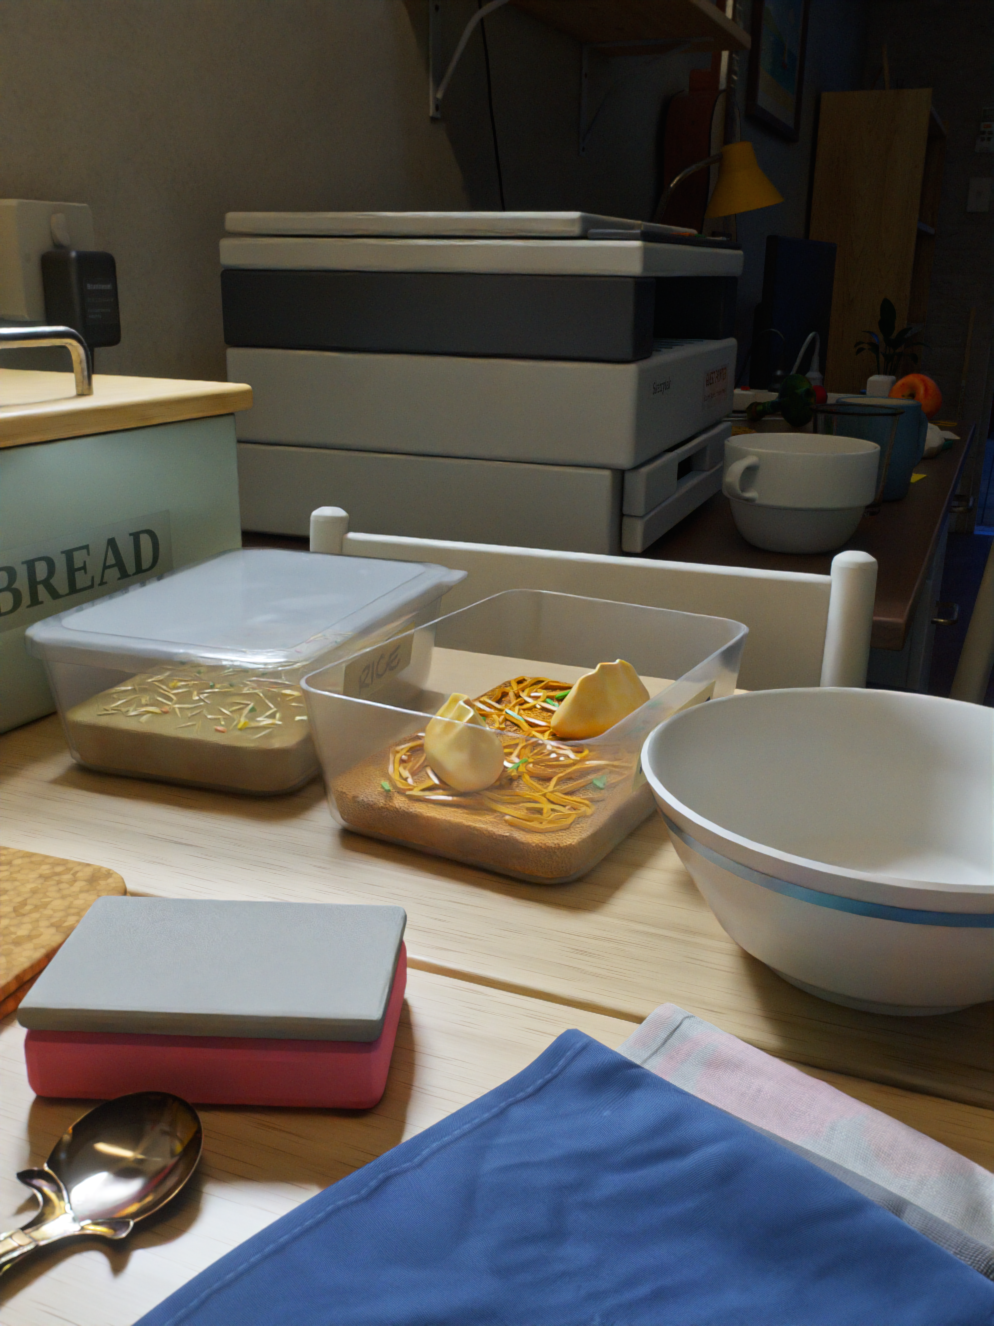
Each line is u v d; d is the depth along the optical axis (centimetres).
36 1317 24.3
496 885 41.5
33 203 79.6
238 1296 22.9
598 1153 26.5
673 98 216.8
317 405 92.3
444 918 39.4
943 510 113.9
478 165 149.6
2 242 79.4
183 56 96.5
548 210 173.0
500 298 84.9
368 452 92.1
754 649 67.9
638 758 42.7
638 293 82.3
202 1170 28.3
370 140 124.9
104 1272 25.4
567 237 85.4
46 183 85.0
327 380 91.4
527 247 83.2
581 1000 35.2
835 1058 32.7
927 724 42.3
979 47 422.0
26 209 79.2
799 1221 24.0
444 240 85.3
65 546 55.4
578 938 38.3
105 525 57.6
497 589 72.3
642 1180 25.7
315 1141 29.2
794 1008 34.8
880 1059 32.6
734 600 67.8
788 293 261.4
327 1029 29.3
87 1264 25.6
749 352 191.6
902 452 115.4
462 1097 30.9
